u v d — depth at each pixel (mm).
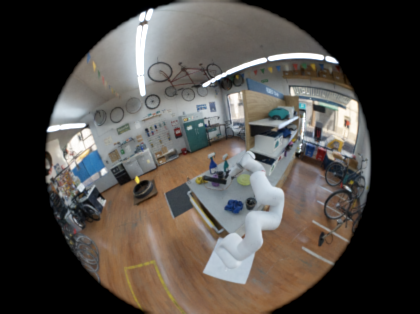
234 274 338
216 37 830
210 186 990
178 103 3572
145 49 700
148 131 3269
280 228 971
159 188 2451
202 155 3862
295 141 1547
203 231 1282
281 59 1228
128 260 650
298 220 921
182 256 917
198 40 904
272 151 770
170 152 3809
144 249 949
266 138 775
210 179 757
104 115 1878
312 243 450
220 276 342
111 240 889
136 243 1021
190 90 3605
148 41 510
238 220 600
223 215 666
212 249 993
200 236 1208
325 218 592
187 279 580
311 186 1314
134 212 1712
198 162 3394
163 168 3508
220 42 1019
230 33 665
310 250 381
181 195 2099
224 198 815
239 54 1537
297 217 974
